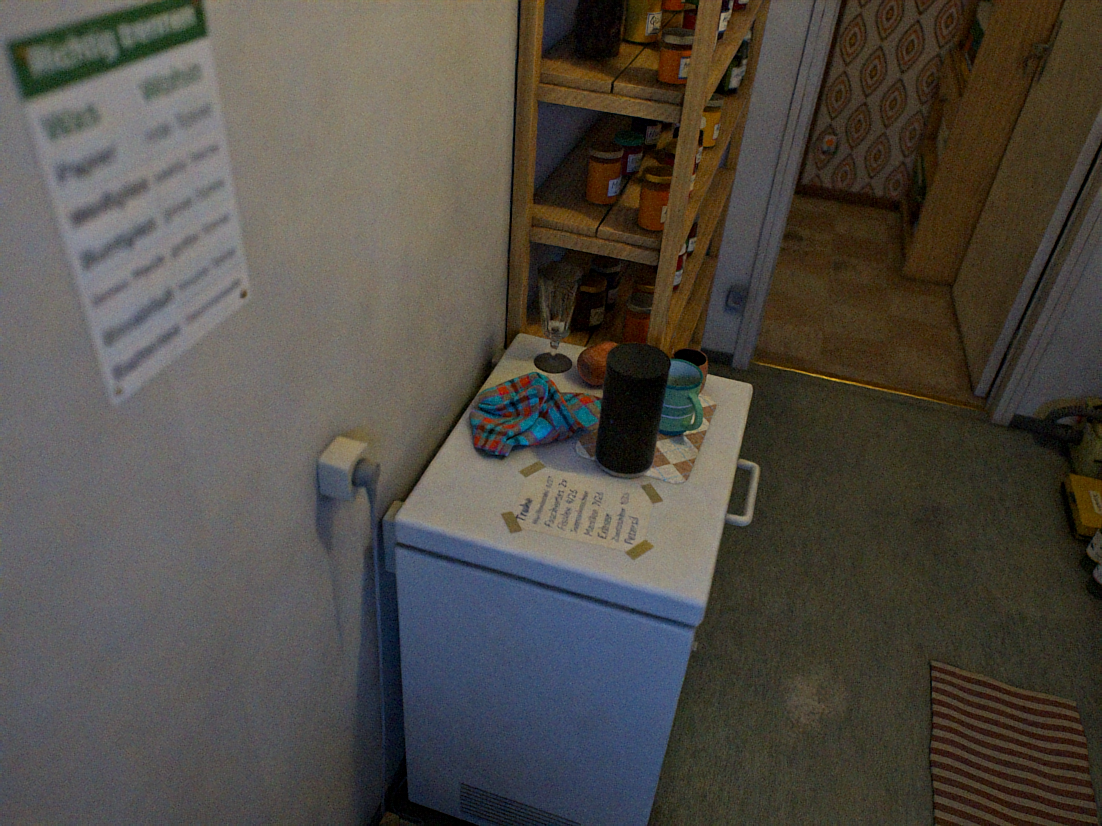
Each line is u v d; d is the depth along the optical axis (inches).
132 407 30.64
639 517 53.99
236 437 37.50
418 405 58.03
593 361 63.39
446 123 51.68
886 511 106.08
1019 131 133.78
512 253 69.53
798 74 105.08
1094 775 79.15
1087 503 105.32
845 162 180.06
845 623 91.50
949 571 98.57
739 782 76.32
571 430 59.68
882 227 174.75
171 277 30.97
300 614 47.83
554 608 52.76
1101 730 83.01
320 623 50.74
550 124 72.98
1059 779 78.24
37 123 24.17
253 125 33.62
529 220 68.34
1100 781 78.71
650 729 56.44
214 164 31.84
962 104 139.18
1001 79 135.68
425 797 70.30
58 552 28.81
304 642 49.20
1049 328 112.72
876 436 118.25
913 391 127.45
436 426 62.56
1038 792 77.04
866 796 76.04
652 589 49.49
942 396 127.06
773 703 83.03
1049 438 120.28
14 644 27.90
